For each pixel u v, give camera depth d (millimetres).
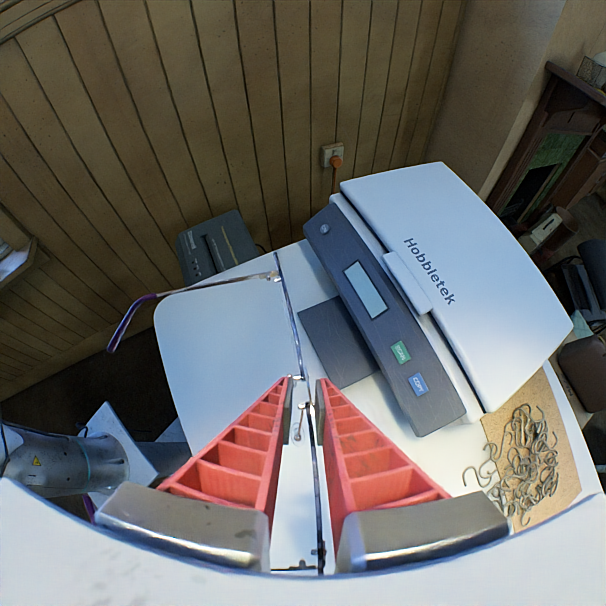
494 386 278
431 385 320
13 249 545
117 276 915
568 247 1516
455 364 320
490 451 361
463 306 330
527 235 1131
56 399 1068
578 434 340
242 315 494
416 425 319
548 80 451
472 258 366
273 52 512
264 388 434
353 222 430
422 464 366
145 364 1189
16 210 463
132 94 446
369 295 388
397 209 409
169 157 657
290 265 541
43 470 232
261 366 451
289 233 1214
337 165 906
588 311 1091
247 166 819
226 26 403
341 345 445
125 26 295
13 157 357
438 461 365
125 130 515
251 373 446
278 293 514
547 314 319
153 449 618
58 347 1016
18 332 779
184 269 806
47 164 445
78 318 963
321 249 445
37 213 521
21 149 360
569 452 325
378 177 446
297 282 523
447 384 311
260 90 603
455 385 309
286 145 810
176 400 422
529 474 316
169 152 643
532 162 864
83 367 1167
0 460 159
